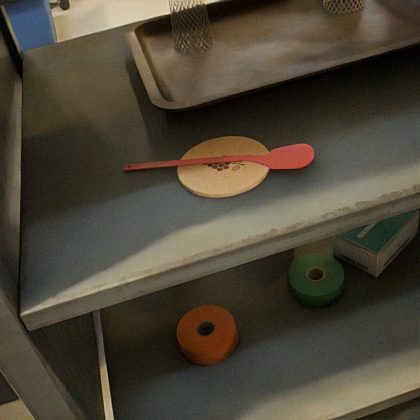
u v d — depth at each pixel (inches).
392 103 24.66
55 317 18.91
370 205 19.91
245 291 35.66
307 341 32.07
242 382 30.70
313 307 33.85
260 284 35.92
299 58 29.00
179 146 24.68
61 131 27.35
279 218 20.06
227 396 30.19
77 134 26.88
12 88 31.77
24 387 20.60
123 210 21.82
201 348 31.51
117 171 23.94
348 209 19.85
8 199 23.63
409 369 29.74
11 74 32.73
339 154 22.41
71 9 100.36
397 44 26.99
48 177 24.42
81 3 102.04
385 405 28.98
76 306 18.87
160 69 30.52
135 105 28.20
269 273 36.52
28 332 19.16
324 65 26.51
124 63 32.27
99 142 26.00
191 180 22.30
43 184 24.06
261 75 28.22
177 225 20.63
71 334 28.23
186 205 21.45
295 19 32.88
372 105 24.79
